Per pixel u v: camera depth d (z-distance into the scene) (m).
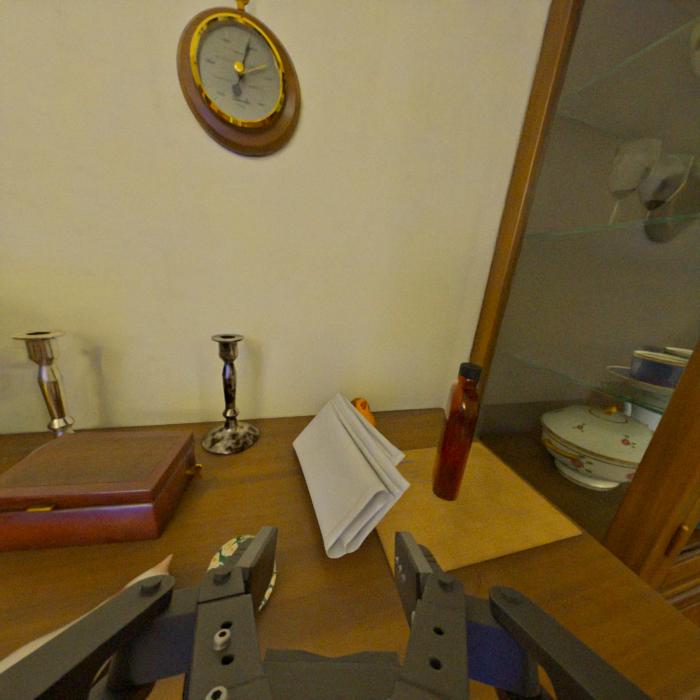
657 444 0.354
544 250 0.653
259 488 0.400
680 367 0.427
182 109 0.410
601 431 0.566
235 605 0.064
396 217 0.550
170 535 0.320
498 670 0.073
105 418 0.510
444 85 0.502
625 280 0.763
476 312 0.678
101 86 0.379
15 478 0.290
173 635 0.072
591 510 0.549
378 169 0.514
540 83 0.519
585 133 0.590
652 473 0.358
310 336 0.575
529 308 0.694
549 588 0.304
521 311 0.690
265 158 0.458
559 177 0.604
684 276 0.831
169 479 0.336
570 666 0.058
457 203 0.578
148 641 0.070
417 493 0.415
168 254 0.460
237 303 0.514
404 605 0.104
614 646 0.259
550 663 0.061
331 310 0.571
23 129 0.371
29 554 0.286
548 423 0.638
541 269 0.667
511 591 0.081
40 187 0.393
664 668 0.247
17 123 0.368
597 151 0.612
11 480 0.287
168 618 0.072
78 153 0.393
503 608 0.075
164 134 0.413
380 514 0.306
